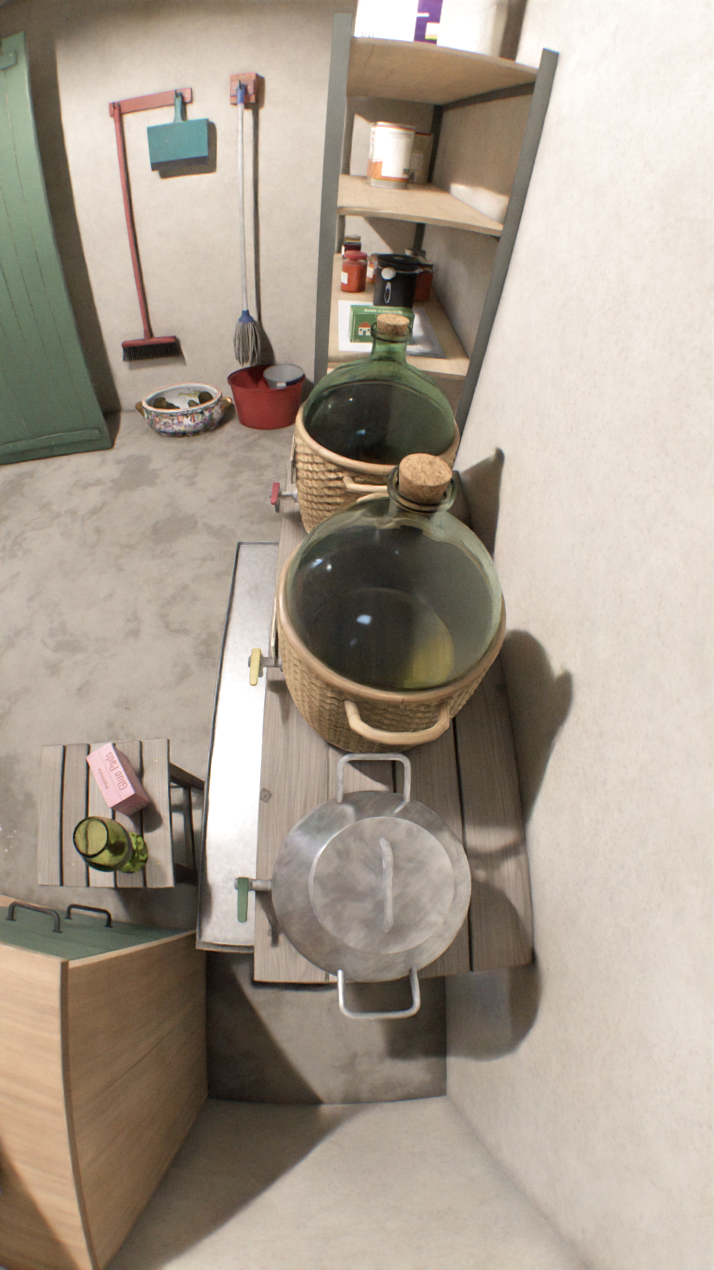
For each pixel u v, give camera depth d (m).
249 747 1.109
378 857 0.437
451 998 1.017
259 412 2.104
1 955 0.363
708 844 0.334
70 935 0.644
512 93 0.499
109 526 1.828
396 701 0.555
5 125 0.625
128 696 1.458
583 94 0.320
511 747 0.819
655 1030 0.324
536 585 0.761
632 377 0.447
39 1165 0.224
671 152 0.242
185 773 1.120
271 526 1.871
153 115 0.938
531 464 0.762
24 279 1.220
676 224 0.291
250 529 1.856
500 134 0.623
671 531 0.416
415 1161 0.577
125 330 1.856
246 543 1.418
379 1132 0.718
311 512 0.928
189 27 0.599
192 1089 0.753
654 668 0.450
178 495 1.938
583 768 0.587
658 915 0.381
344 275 1.221
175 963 0.819
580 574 0.615
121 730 1.398
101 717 1.412
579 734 0.606
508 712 0.855
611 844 0.496
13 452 1.970
